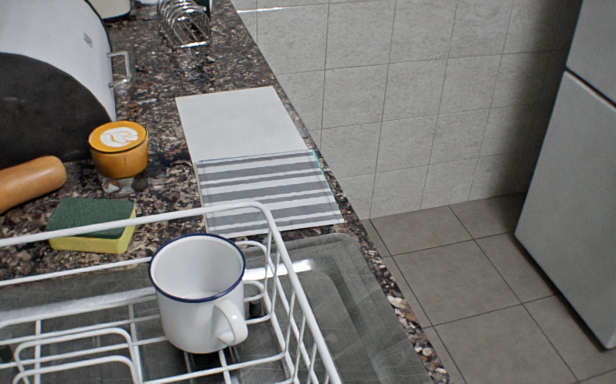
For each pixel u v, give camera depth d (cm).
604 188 157.9
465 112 199.8
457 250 205.0
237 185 80.4
